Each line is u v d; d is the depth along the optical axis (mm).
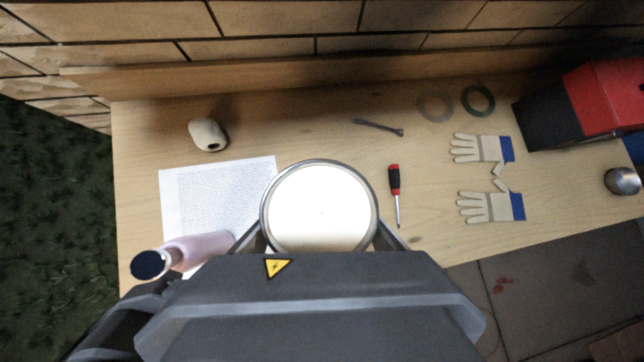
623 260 1614
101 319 143
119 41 342
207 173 448
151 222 416
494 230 524
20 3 266
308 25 371
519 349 1366
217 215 436
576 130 473
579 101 459
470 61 540
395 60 482
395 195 485
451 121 565
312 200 125
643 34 591
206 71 411
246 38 377
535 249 1519
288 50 417
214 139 409
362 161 506
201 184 442
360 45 439
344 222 127
